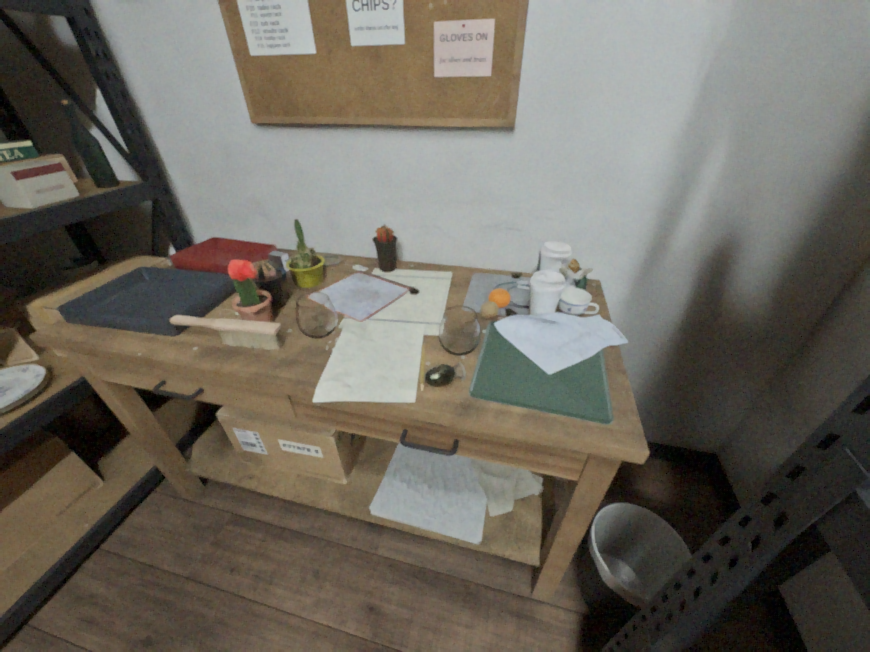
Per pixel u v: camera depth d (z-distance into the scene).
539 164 1.016
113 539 1.306
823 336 1.046
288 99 1.054
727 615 0.463
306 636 1.071
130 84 1.181
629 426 0.658
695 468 1.520
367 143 1.101
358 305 1.015
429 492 1.232
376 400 0.717
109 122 1.282
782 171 0.890
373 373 0.785
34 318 1.147
